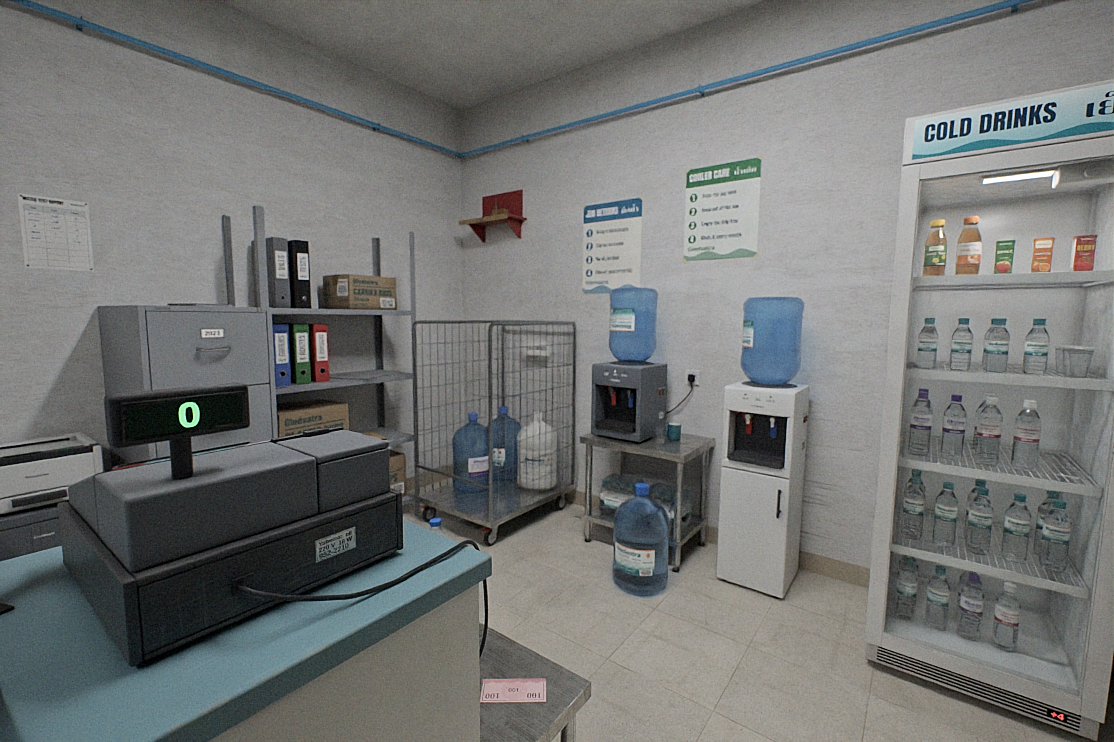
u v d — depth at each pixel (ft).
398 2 8.122
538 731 3.396
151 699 1.639
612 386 9.153
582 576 8.040
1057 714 5.004
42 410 6.830
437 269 12.116
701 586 7.771
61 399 6.973
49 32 6.635
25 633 1.970
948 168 5.105
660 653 6.215
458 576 2.452
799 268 8.001
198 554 1.923
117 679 1.727
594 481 10.772
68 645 1.901
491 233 12.048
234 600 1.999
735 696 5.520
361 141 10.302
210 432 2.021
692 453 8.142
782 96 7.956
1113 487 4.572
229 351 6.808
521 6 8.199
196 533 1.919
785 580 7.388
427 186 11.709
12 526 5.726
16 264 6.542
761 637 6.544
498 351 12.215
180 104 7.824
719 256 8.754
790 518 7.366
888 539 5.678
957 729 5.101
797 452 7.445
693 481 9.387
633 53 9.448
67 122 6.831
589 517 9.171
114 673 1.756
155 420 1.852
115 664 1.801
